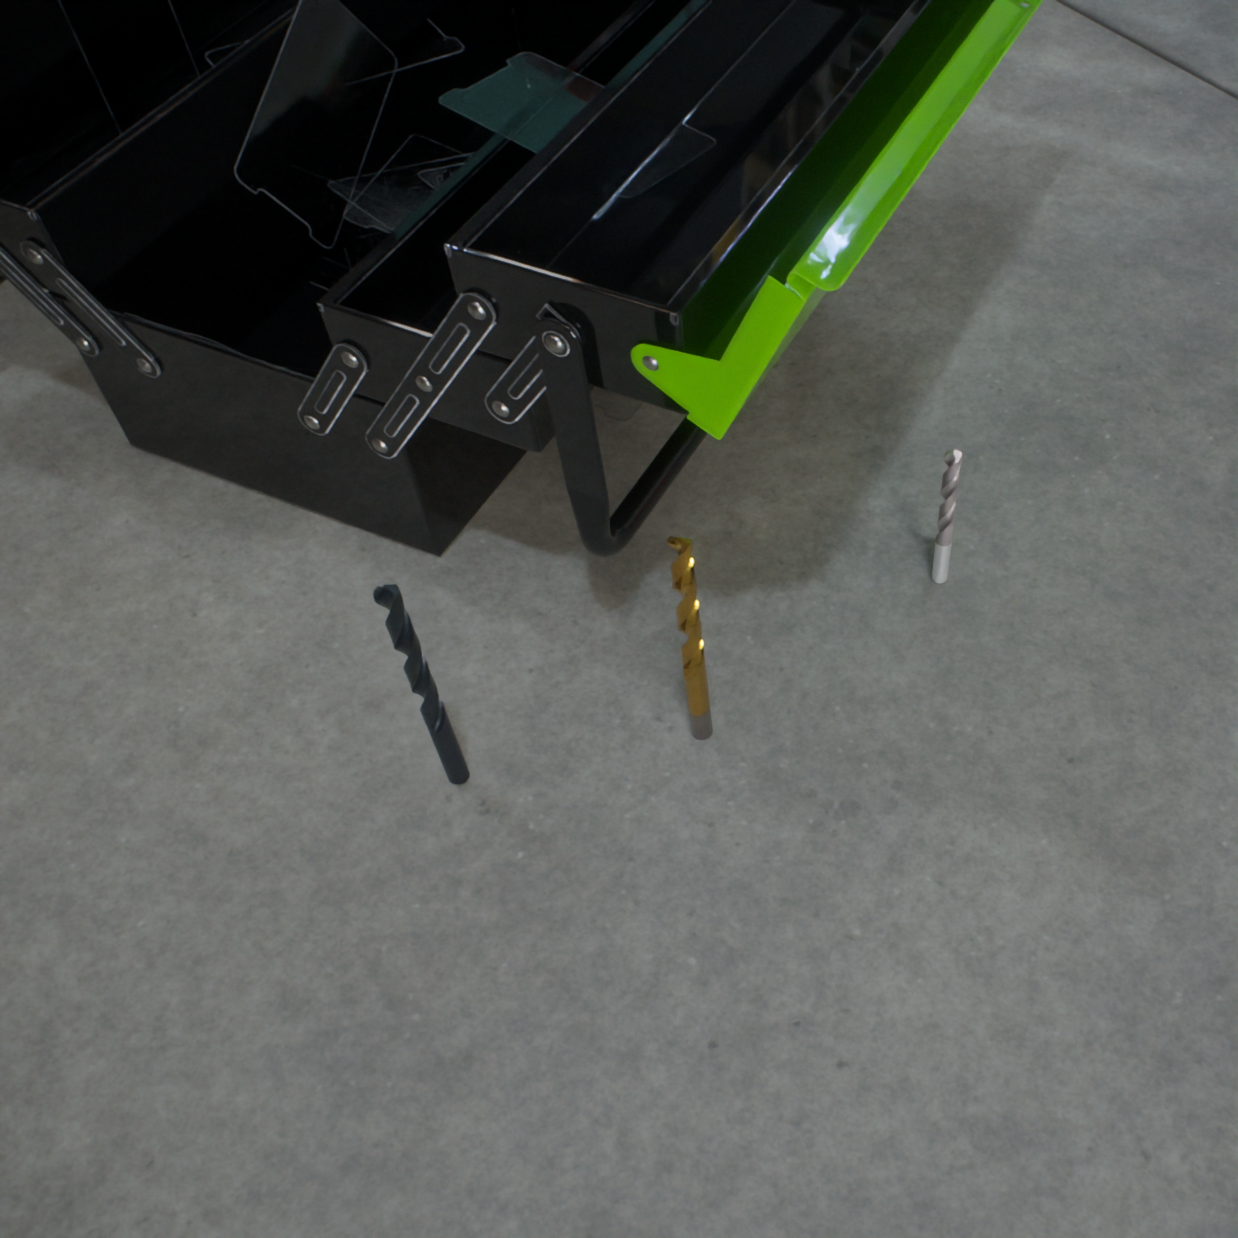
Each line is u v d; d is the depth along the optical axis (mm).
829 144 569
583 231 601
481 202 656
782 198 542
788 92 669
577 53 921
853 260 456
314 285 820
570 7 895
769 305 465
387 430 617
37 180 708
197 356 642
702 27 641
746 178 626
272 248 784
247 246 766
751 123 653
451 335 547
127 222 658
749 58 688
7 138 694
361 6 753
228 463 706
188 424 693
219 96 683
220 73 679
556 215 579
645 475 642
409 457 635
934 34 645
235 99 694
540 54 934
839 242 462
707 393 512
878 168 486
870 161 623
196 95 670
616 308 500
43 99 705
